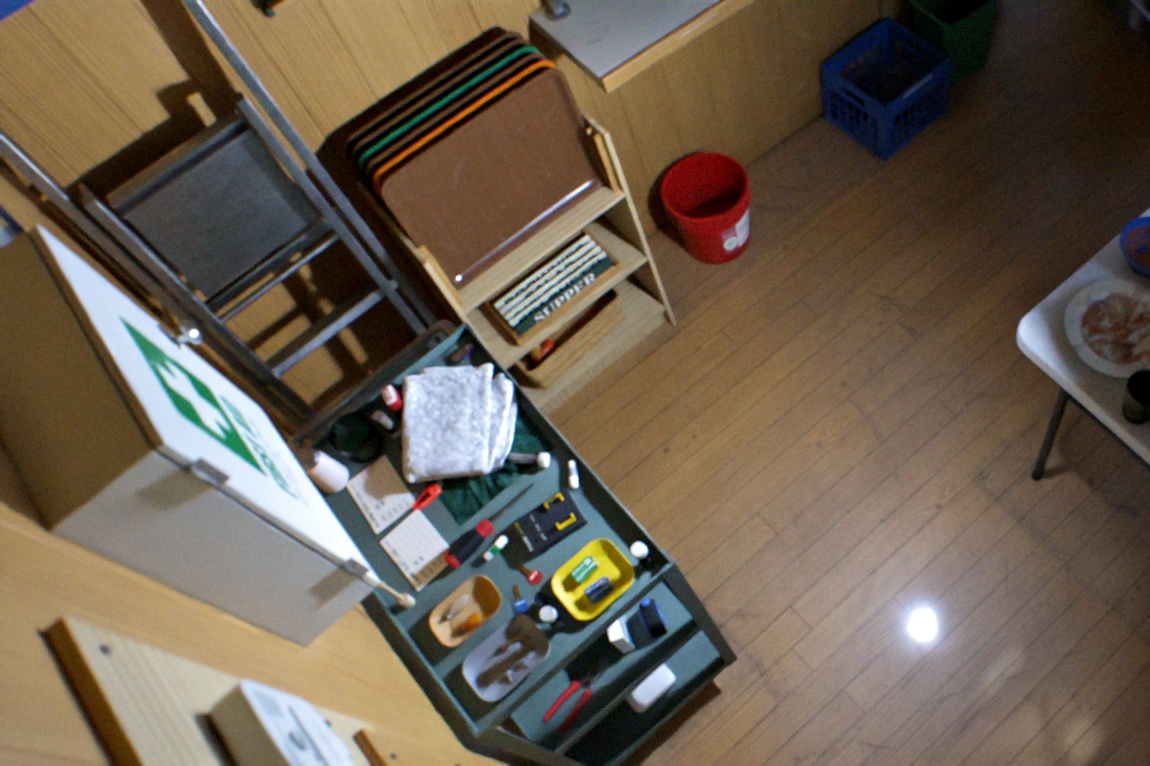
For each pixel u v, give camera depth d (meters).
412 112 1.904
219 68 1.622
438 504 1.689
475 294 2.141
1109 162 3.084
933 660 2.453
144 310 1.664
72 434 0.814
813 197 2.999
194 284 1.729
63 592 0.730
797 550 2.556
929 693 2.420
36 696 0.600
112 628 0.764
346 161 1.965
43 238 0.902
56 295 0.873
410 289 2.078
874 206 2.990
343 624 1.419
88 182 1.572
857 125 3.022
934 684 2.429
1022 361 2.789
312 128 1.850
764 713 2.390
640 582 1.645
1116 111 3.173
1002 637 2.480
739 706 2.395
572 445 2.656
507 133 1.989
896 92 3.179
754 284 2.869
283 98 1.758
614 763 2.171
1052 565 2.557
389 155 1.876
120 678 0.683
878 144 3.009
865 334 2.811
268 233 1.783
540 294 2.397
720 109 2.776
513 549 1.661
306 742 0.794
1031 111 3.160
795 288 2.867
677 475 2.629
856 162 3.057
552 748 1.868
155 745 0.661
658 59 2.054
